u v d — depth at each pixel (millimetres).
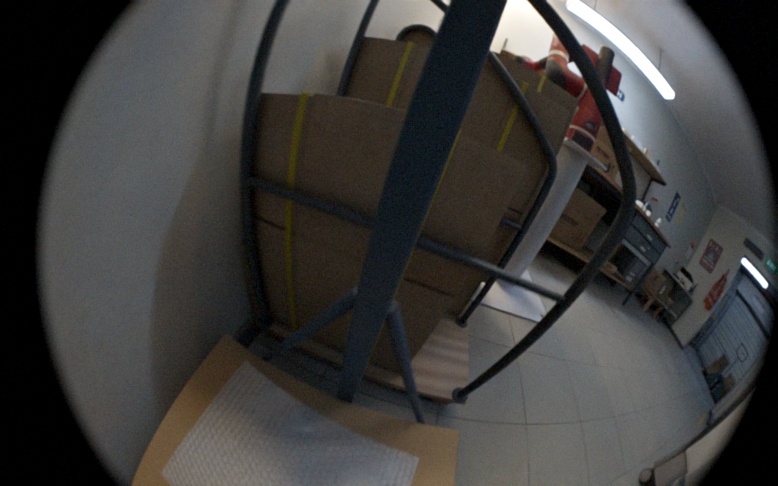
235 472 107
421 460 217
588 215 1367
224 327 328
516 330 792
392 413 419
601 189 1503
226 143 215
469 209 233
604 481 203
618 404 502
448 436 259
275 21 123
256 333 446
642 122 1098
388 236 113
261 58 150
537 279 1250
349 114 202
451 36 59
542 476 289
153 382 123
